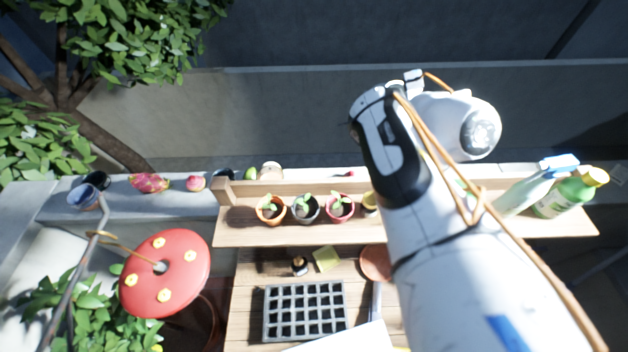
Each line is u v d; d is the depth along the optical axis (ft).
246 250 3.367
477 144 1.160
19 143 4.799
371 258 3.280
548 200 2.341
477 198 0.715
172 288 1.515
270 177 2.802
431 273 0.614
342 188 2.530
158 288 1.510
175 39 6.704
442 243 0.650
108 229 3.353
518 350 0.439
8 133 4.780
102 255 3.959
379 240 2.366
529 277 0.555
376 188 0.849
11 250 2.734
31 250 2.978
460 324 0.503
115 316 2.839
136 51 6.488
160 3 6.853
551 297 0.533
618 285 4.352
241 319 2.911
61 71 7.517
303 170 3.309
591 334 0.496
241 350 2.744
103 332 2.965
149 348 2.814
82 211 2.991
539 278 0.572
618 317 4.398
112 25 6.220
